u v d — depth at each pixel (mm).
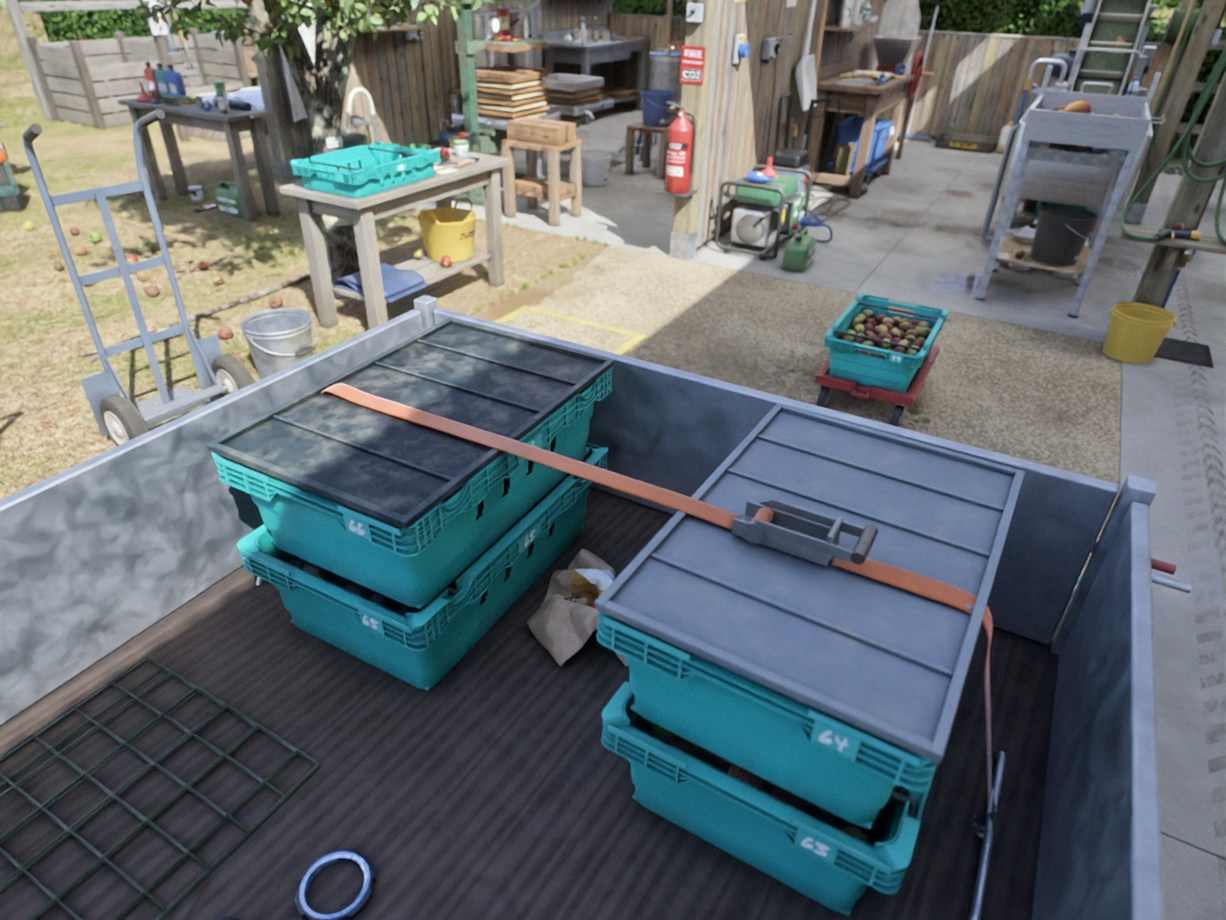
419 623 1166
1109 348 3969
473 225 4369
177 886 1026
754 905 1022
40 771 1166
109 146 7729
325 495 1107
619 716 1030
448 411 1320
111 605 1334
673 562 991
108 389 2970
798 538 986
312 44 6466
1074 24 8744
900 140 7988
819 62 6428
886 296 4655
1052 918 914
